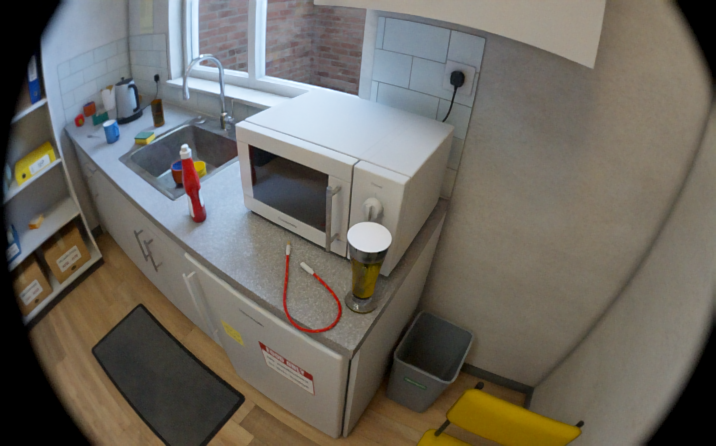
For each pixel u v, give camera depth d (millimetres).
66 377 989
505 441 658
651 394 438
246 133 778
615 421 525
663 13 458
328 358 700
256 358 988
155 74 1586
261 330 816
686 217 577
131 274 1712
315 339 679
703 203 494
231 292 791
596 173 794
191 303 1220
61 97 1287
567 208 892
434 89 931
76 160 1566
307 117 838
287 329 727
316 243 844
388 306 784
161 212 888
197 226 863
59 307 1321
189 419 1104
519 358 1282
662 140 628
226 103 1390
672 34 471
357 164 671
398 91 989
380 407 1330
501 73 814
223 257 786
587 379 840
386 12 878
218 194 990
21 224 1167
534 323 1153
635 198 749
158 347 1368
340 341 643
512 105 843
